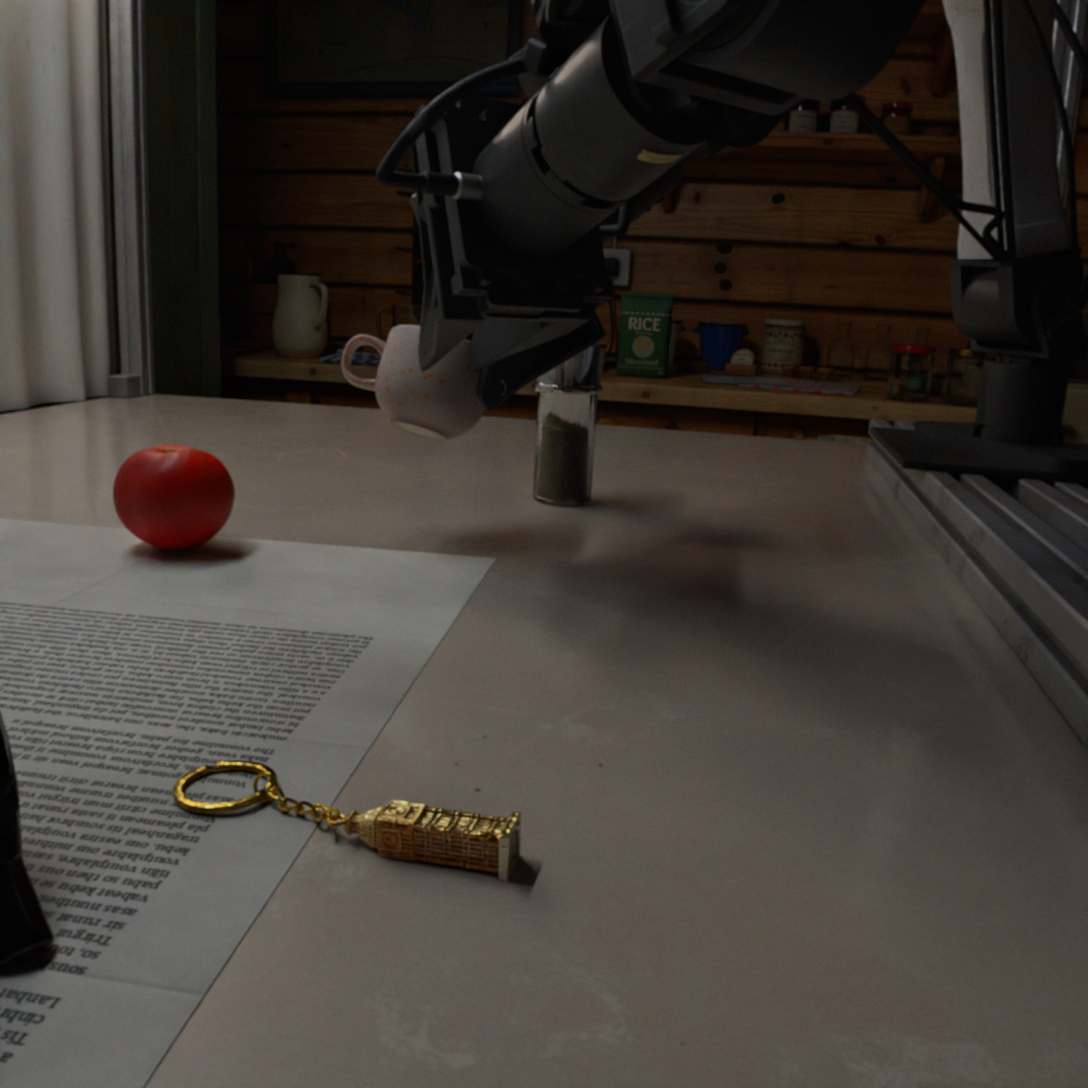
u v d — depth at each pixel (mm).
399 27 2345
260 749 317
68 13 1073
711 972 221
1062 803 304
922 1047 199
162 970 212
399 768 310
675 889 252
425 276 488
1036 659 406
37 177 1081
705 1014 207
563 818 285
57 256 1115
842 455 1011
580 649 422
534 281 445
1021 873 265
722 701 374
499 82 2319
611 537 620
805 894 252
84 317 1184
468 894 246
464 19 2308
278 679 374
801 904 248
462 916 237
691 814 290
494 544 590
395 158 397
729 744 338
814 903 248
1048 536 495
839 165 2213
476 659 405
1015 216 677
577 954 225
